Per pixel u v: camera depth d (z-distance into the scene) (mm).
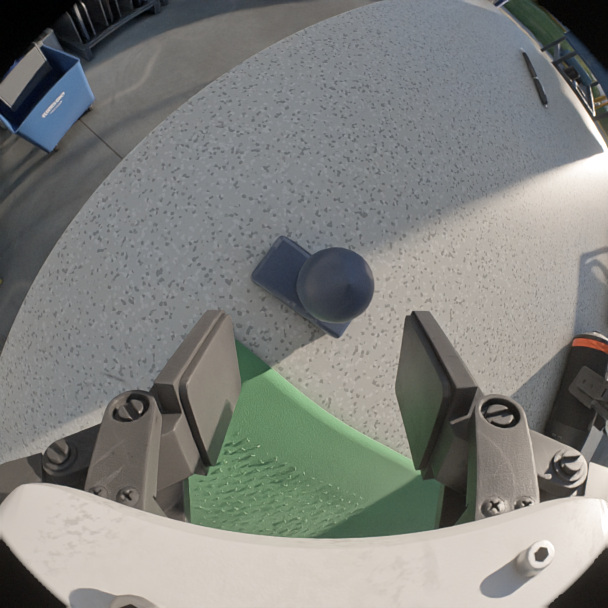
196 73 949
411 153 201
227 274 178
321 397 194
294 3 1008
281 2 994
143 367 169
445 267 210
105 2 532
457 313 214
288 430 185
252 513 183
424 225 205
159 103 928
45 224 852
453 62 212
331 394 195
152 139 163
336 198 190
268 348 185
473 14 224
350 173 192
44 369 152
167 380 59
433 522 218
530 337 236
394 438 207
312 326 190
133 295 166
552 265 243
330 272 115
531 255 233
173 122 165
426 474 67
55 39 527
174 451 58
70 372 157
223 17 941
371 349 200
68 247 154
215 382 79
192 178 171
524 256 231
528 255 232
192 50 932
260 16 980
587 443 298
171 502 55
